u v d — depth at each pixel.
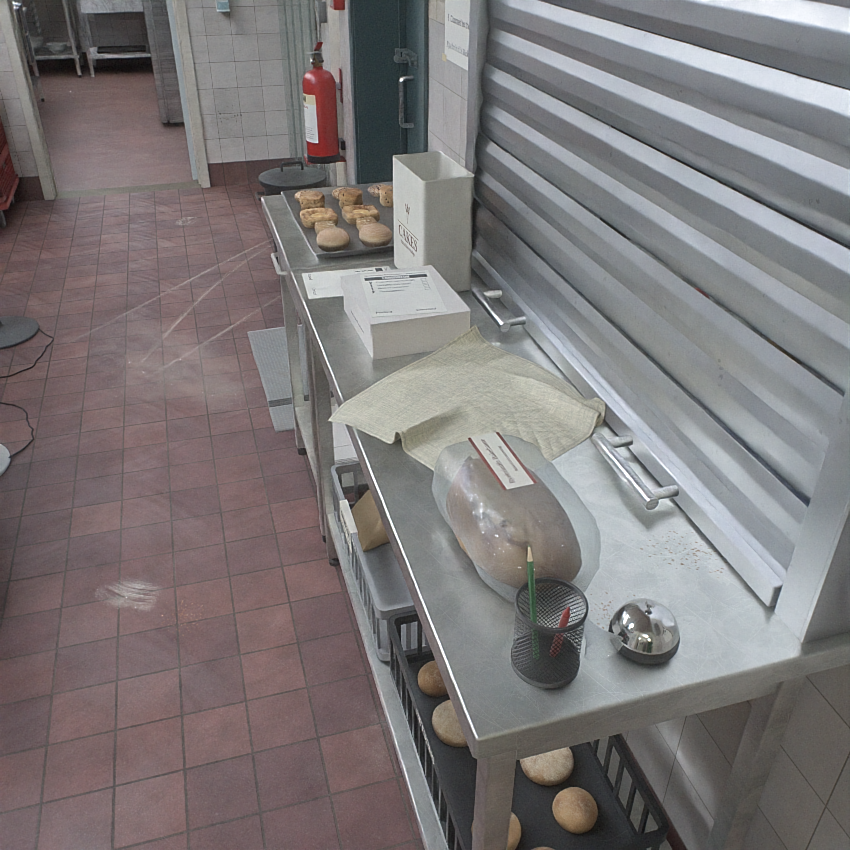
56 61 8.984
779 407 1.024
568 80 1.467
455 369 1.583
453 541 1.169
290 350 2.685
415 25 3.156
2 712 2.005
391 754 1.913
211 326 3.763
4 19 4.694
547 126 1.557
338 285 1.913
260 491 2.741
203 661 2.139
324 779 1.859
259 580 2.390
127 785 1.844
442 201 1.760
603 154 1.367
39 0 8.654
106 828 1.760
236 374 3.395
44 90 8.048
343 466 2.234
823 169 0.921
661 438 1.288
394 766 1.887
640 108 1.255
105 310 3.899
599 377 1.463
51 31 8.827
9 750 1.917
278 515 2.637
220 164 5.449
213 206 5.168
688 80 1.129
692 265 1.169
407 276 1.761
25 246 4.582
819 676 1.126
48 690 2.060
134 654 2.158
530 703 0.938
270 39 5.142
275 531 2.571
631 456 1.346
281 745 1.932
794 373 0.990
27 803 1.807
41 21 8.755
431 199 1.748
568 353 1.559
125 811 1.792
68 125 6.885
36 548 2.500
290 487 2.760
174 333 3.703
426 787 1.610
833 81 0.901
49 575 2.403
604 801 1.584
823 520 0.944
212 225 4.880
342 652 2.167
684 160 1.174
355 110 3.400
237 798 1.819
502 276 1.855
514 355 1.631
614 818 1.556
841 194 0.896
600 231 1.404
